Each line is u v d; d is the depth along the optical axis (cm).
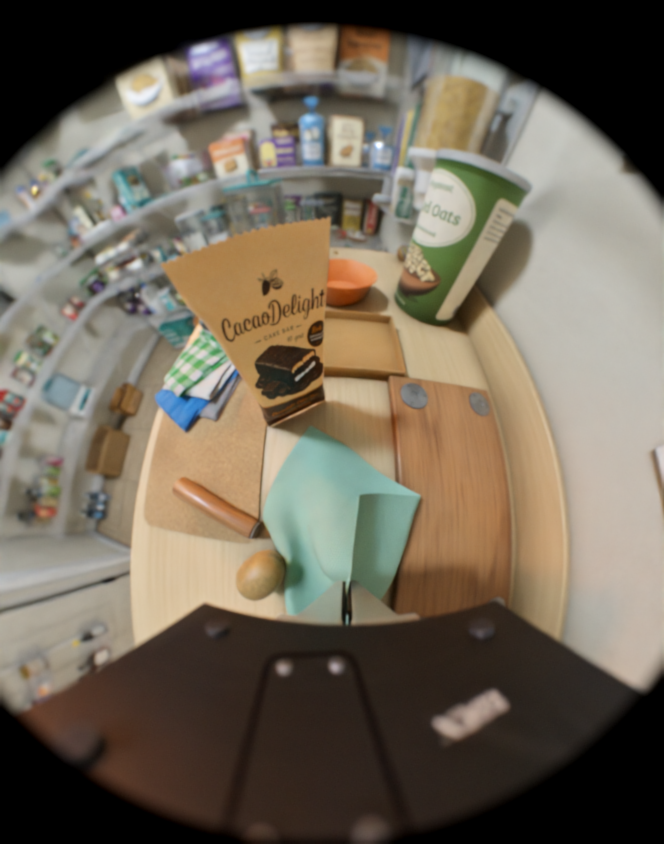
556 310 10.9
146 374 137.3
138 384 133.8
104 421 105.6
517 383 17.8
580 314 8.3
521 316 16.1
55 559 39.9
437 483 17.6
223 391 21.7
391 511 12.8
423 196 16.5
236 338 8.3
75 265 48.6
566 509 10.8
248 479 18.8
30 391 45.3
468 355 25.4
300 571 15.7
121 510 97.6
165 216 55.2
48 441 59.6
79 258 48.7
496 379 21.6
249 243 5.2
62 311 48.9
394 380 21.5
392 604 14.4
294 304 8.1
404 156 19.8
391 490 17.7
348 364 23.4
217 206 56.7
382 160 30.0
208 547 16.6
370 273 25.9
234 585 15.4
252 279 6.3
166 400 21.0
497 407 21.8
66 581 36.6
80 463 84.0
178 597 14.3
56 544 50.1
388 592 15.3
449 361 24.7
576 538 9.1
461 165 6.3
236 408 21.4
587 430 9.5
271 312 7.9
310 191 56.9
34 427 49.9
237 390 22.3
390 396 21.5
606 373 7.1
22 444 42.4
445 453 18.6
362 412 21.6
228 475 18.9
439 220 12.8
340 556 12.8
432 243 15.8
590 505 8.5
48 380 51.4
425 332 26.7
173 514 17.2
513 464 18.6
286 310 8.2
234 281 6.1
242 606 14.6
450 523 16.2
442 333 26.9
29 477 45.8
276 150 28.0
